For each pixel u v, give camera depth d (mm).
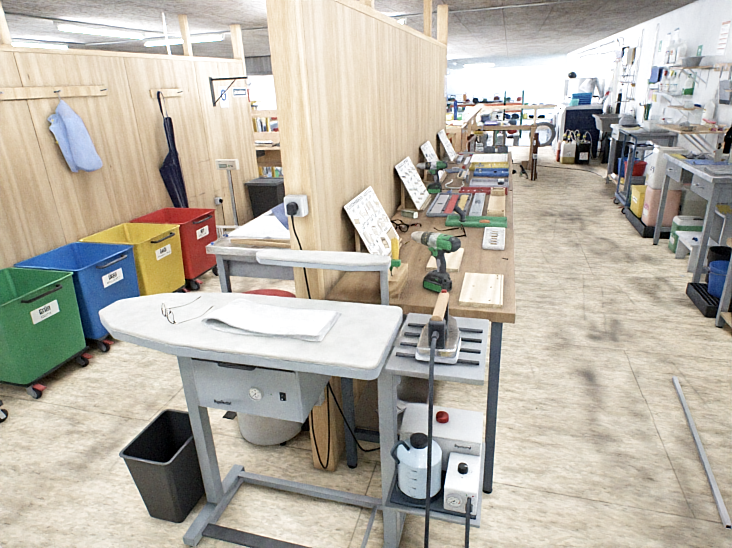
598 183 7377
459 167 4394
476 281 1866
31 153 3194
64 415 2592
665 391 2541
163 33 5924
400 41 2892
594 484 1989
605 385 2614
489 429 1860
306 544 1791
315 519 1893
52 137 3335
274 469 2152
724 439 2195
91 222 3692
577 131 9336
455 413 1619
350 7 1978
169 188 4487
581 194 6760
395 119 2881
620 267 4176
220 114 5268
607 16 6612
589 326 3230
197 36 6232
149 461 1764
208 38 6215
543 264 4328
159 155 4376
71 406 2665
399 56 2889
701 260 3591
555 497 1937
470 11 5435
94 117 3665
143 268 3482
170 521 1909
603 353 2912
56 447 2357
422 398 2238
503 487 1997
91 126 3643
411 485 1430
